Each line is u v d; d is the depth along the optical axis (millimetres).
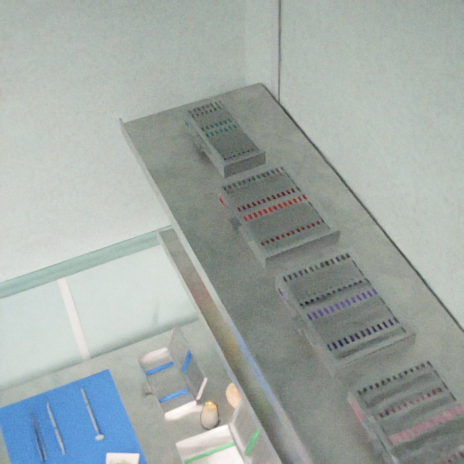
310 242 1179
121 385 1881
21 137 1473
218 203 1282
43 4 1305
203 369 1905
